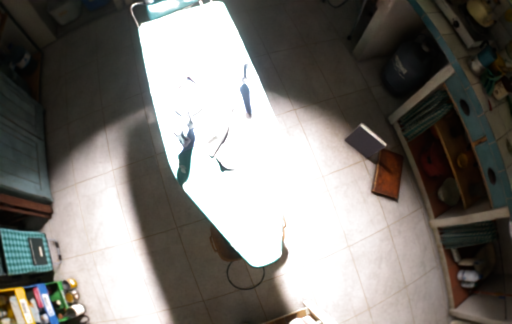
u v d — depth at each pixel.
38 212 1.698
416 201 1.813
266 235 0.869
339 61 2.092
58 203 1.728
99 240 1.680
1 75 1.261
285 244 1.723
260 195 0.902
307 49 2.109
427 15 1.153
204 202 0.891
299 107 1.969
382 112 1.988
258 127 0.959
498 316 1.015
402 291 1.636
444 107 1.331
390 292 1.636
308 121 1.944
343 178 1.845
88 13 2.139
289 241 1.729
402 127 1.811
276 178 0.918
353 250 1.718
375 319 1.583
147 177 1.807
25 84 1.778
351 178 1.846
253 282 1.654
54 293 1.529
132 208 1.749
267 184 0.912
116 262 1.648
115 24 2.152
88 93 1.962
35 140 1.635
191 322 1.566
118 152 1.845
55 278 1.576
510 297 1.082
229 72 1.015
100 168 1.811
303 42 2.127
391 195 1.781
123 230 1.708
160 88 0.990
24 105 1.555
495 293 1.233
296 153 1.880
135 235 1.703
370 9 2.290
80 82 1.989
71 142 1.853
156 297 1.601
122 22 2.157
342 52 2.119
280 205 0.895
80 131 1.878
